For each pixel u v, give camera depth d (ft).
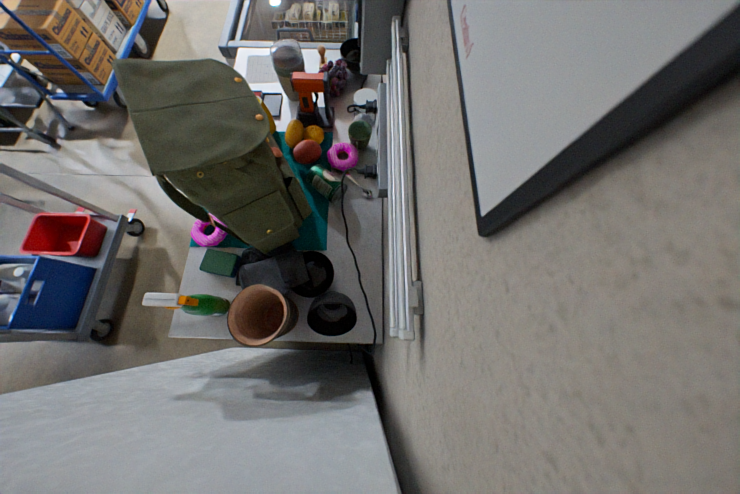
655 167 0.228
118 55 6.354
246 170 1.478
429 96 0.981
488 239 0.513
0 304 3.911
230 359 3.361
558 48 0.310
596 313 0.280
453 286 0.689
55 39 5.039
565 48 0.299
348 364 3.263
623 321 0.252
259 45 3.628
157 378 2.193
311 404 1.633
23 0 5.118
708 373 0.190
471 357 0.572
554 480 0.331
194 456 0.975
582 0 0.278
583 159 0.273
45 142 6.326
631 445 0.241
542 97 0.335
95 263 4.769
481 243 0.541
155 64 1.526
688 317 0.203
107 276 4.735
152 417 1.339
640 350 0.236
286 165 1.877
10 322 3.561
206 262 2.305
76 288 4.389
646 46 0.214
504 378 0.446
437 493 0.768
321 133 2.774
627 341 0.247
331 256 2.429
